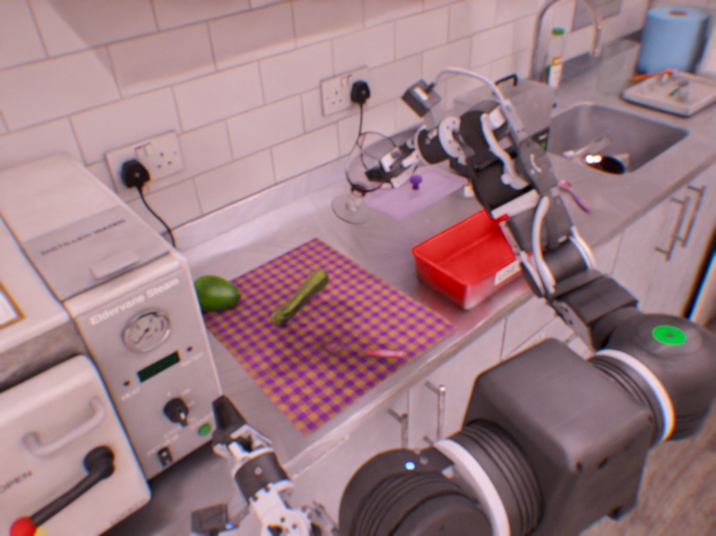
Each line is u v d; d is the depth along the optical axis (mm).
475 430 507
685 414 555
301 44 1290
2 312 631
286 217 1404
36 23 945
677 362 543
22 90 972
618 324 612
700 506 1700
